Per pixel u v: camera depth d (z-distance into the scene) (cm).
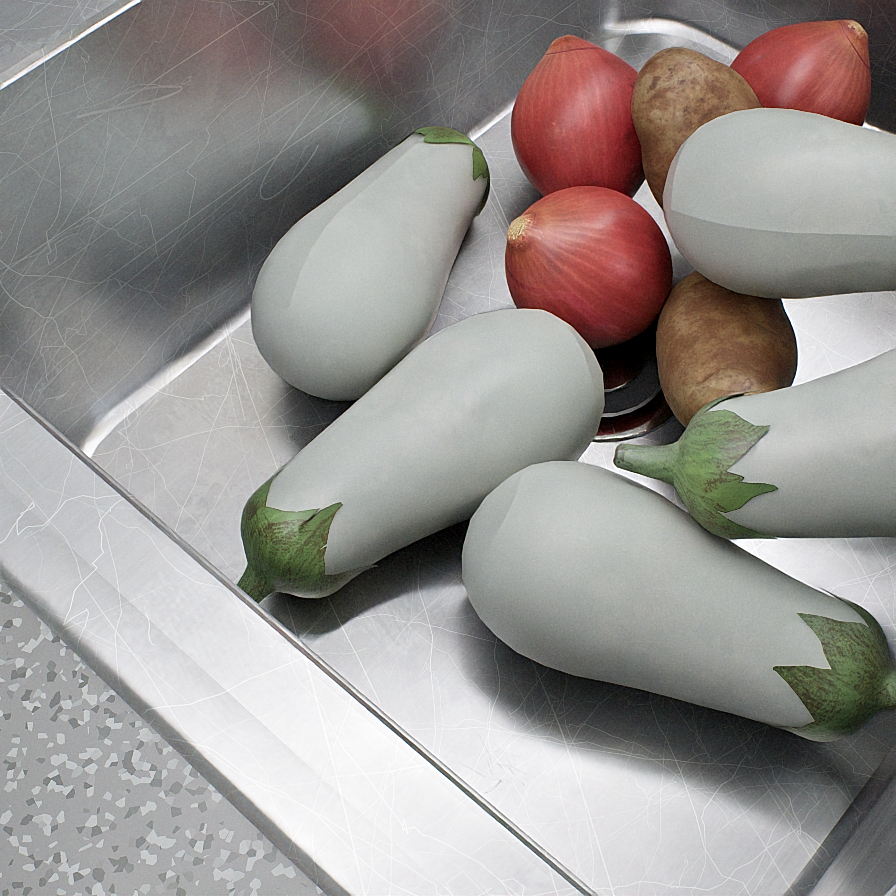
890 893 27.8
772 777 46.7
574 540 44.0
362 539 48.1
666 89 55.3
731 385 49.9
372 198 54.1
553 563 43.9
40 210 47.7
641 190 63.7
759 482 42.3
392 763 29.5
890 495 41.1
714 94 55.2
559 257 52.4
